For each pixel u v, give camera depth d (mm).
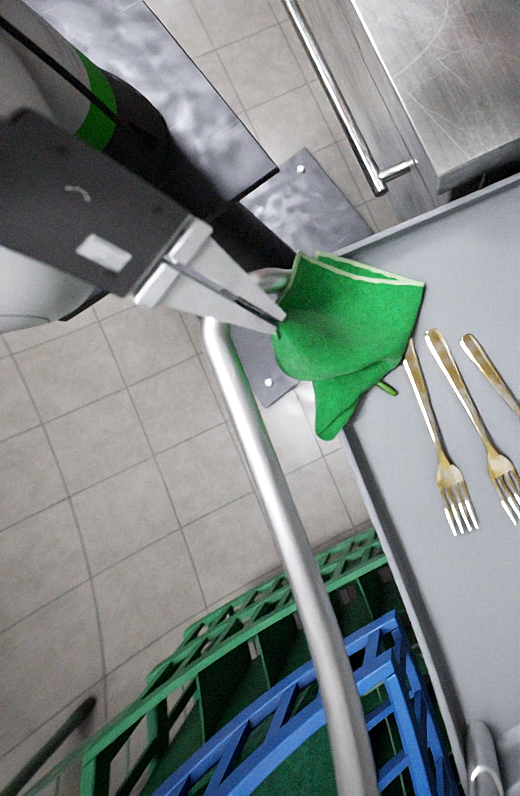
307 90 1375
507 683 412
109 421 1265
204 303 317
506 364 443
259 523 1231
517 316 449
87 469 1251
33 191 250
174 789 589
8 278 314
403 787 606
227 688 898
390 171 641
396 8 411
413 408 439
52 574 1225
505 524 426
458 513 424
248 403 357
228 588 1213
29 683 1204
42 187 251
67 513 1240
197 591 1214
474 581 420
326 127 1362
